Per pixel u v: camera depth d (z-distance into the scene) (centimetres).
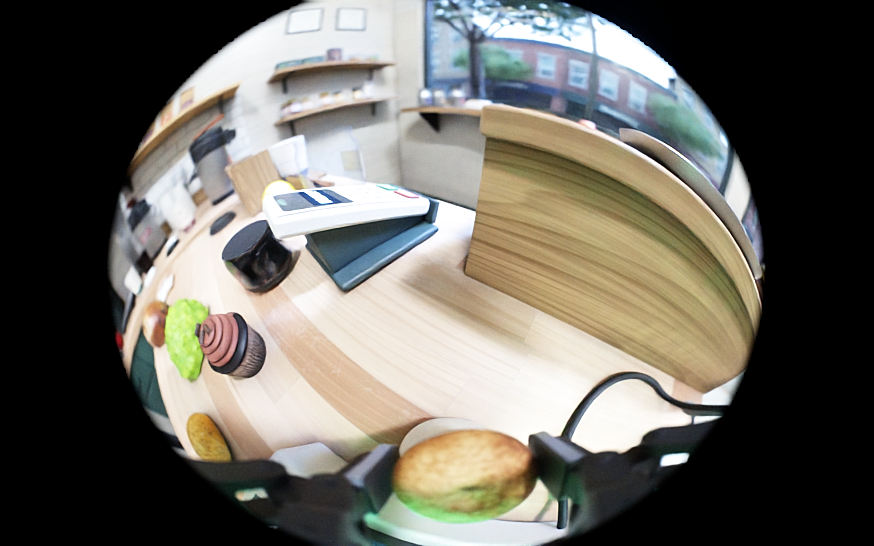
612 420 8.6
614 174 5.7
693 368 6.1
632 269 8.6
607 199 7.3
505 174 10.0
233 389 9.8
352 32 37.7
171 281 16.8
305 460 5.1
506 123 7.0
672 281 6.6
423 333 15.4
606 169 5.8
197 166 23.8
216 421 6.4
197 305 12.9
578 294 12.7
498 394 12.0
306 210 11.8
